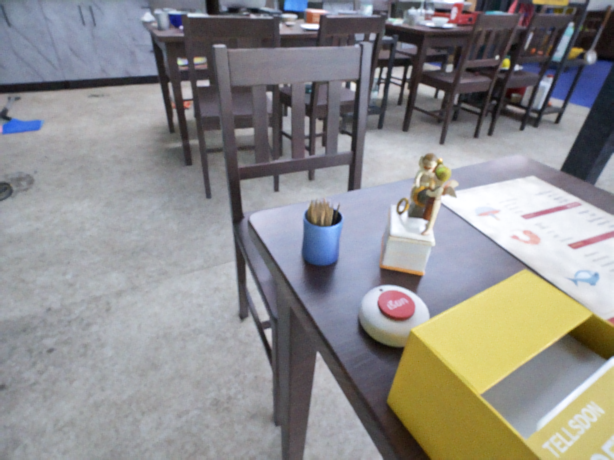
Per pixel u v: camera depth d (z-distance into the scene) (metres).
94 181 2.071
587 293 0.370
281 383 0.655
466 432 0.199
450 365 0.199
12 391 1.028
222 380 1.079
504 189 0.555
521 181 0.579
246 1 2.103
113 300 1.326
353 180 1.095
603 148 1.248
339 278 0.377
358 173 1.088
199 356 1.145
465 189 0.549
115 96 3.497
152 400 1.021
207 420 0.981
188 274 1.456
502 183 0.571
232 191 0.958
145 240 1.631
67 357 1.125
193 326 1.241
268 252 0.411
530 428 0.190
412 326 0.304
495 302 0.239
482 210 0.501
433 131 2.990
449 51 6.268
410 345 0.223
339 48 0.898
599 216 0.498
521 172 0.612
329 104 0.962
